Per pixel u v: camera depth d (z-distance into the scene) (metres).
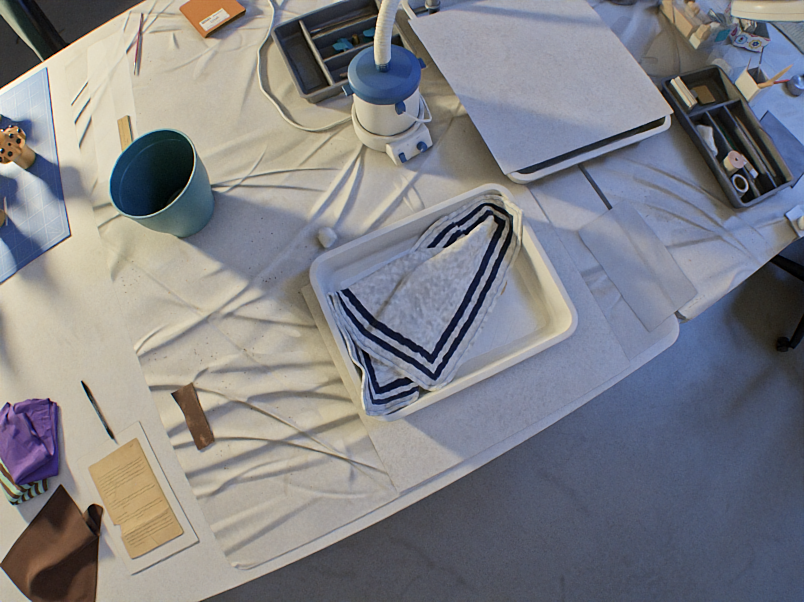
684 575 1.408
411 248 0.915
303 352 0.880
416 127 0.923
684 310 0.878
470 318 0.876
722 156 0.952
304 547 0.798
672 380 1.579
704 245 0.909
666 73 1.016
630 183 0.945
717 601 1.374
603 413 1.563
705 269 0.897
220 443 0.844
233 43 1.065
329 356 0.877
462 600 1.430
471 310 0.880
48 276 0.936
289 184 0.960
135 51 1.081
